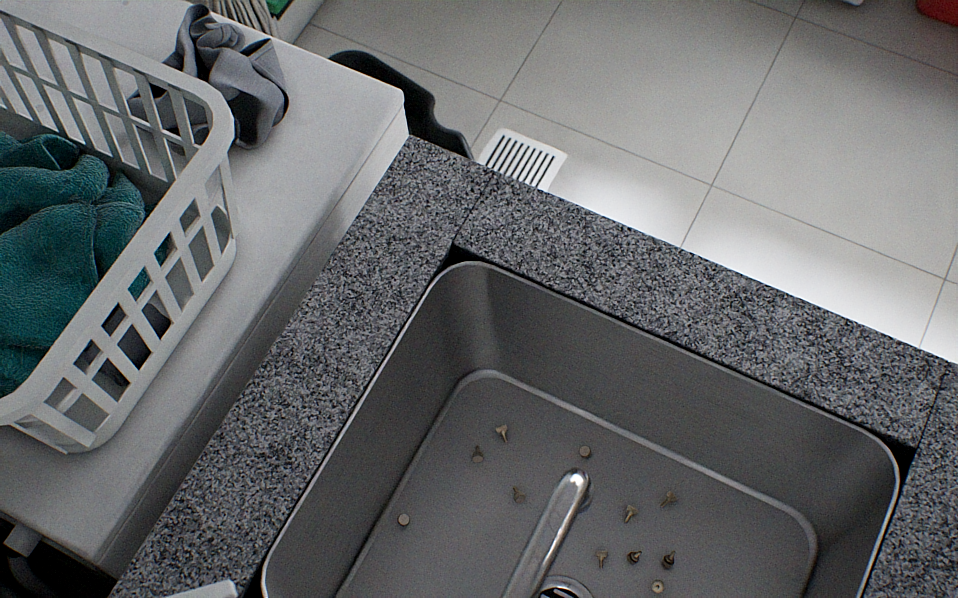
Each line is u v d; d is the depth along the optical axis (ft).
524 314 3.499
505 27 7.422
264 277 3.458
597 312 3.271
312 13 7.496
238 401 3.169
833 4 7.415
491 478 3.789
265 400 3.168
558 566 3.648
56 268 3.257
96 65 3.855
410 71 7.285
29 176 3.354
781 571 3.616
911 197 6.730
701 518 3.703
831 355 3.170
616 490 3.756
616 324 3.262
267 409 3.155
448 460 3.823
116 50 3.043
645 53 7.286
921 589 2.871
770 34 7.321
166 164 3.374
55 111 3.457
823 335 3.199
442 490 3.776
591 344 3.444
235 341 3.372
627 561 3.648
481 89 7.200
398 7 7.531
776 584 3.598
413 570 3.658
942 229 6.624
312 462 3.080
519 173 6.896
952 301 6.411
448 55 7.333
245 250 3.504
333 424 3.128
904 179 6.789
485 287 3.467
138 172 3.516
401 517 3.678
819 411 3.110
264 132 3.610
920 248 6.572
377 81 3.785
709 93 7.125
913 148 6.886
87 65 3.856
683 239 6.654
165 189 3.518
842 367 3.153
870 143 6.913
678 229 6.685
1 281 3.196
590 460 3.806
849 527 3.342
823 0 7.433
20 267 3.238
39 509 3.148
